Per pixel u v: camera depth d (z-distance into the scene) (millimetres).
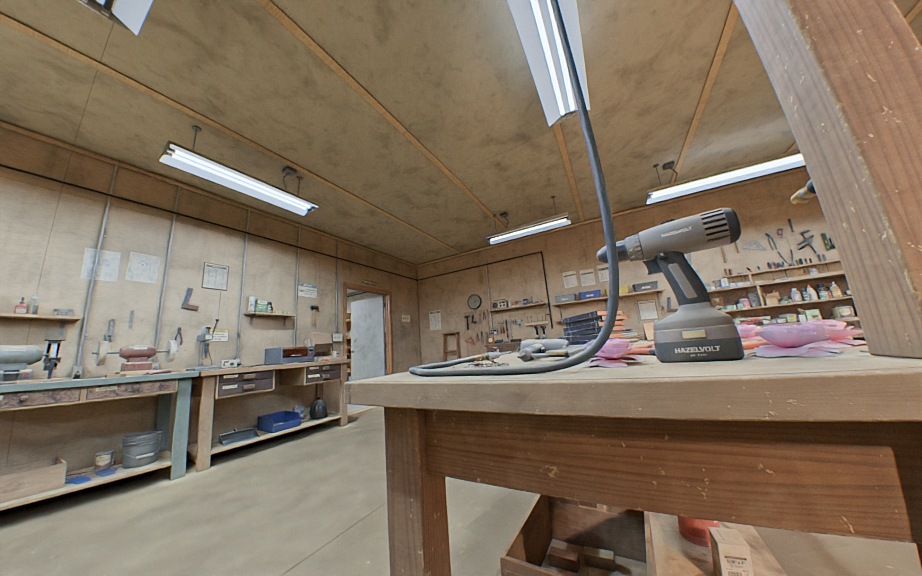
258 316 3302
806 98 325
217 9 1411
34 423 1811
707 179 2859
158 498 1755
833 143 301
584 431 400
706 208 3790
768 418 252
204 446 2251
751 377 264
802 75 322
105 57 1555
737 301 3419
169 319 2585
